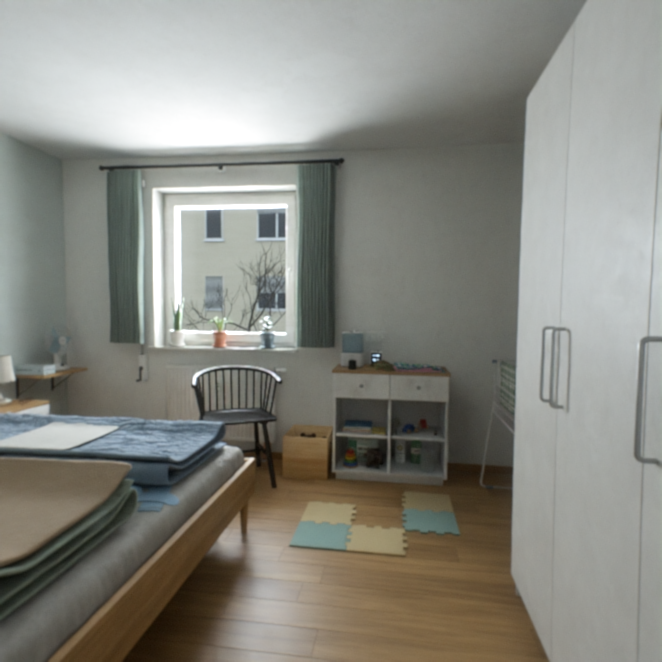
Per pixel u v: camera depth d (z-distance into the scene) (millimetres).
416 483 3177
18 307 3398
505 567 2168
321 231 3392
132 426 2301
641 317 955
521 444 1831
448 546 2347
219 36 2057
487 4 1832
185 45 2132
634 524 974
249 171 3583
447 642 1678
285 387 3630
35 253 3545
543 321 1582
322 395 3589
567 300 1365
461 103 2678
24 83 2535
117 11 1907
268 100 2662
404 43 2091
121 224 3626
